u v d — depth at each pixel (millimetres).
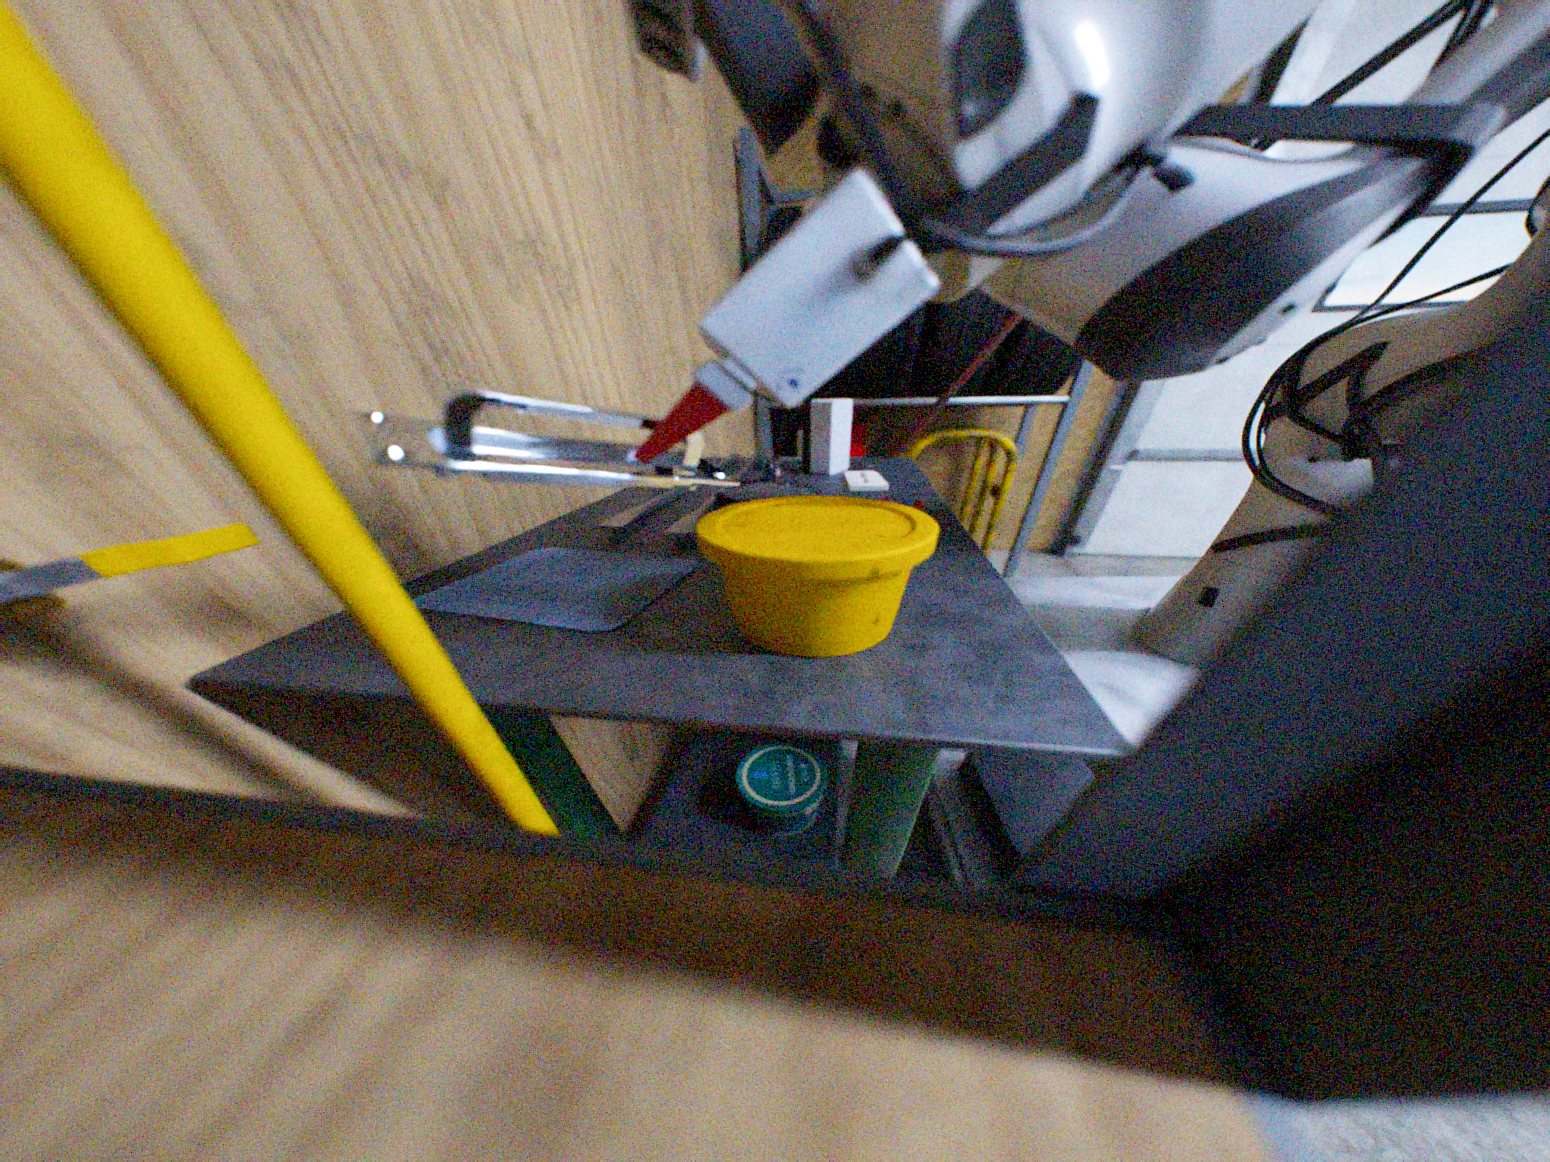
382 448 147
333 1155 71
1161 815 80
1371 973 66
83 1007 88
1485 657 50
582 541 463
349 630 294
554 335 541
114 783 141
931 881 109
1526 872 52
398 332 359
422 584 364
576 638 280
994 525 1767
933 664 247
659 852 117
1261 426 385
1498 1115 545
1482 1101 54
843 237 139
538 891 107
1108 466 2003
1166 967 91
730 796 803
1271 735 63
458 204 403
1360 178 160
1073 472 2131
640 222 726
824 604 222
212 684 247
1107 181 190
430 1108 75
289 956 96
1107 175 189
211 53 248
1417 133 155
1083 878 101
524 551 437
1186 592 447
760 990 89
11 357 196
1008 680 233
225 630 270
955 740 195
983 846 751
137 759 240
